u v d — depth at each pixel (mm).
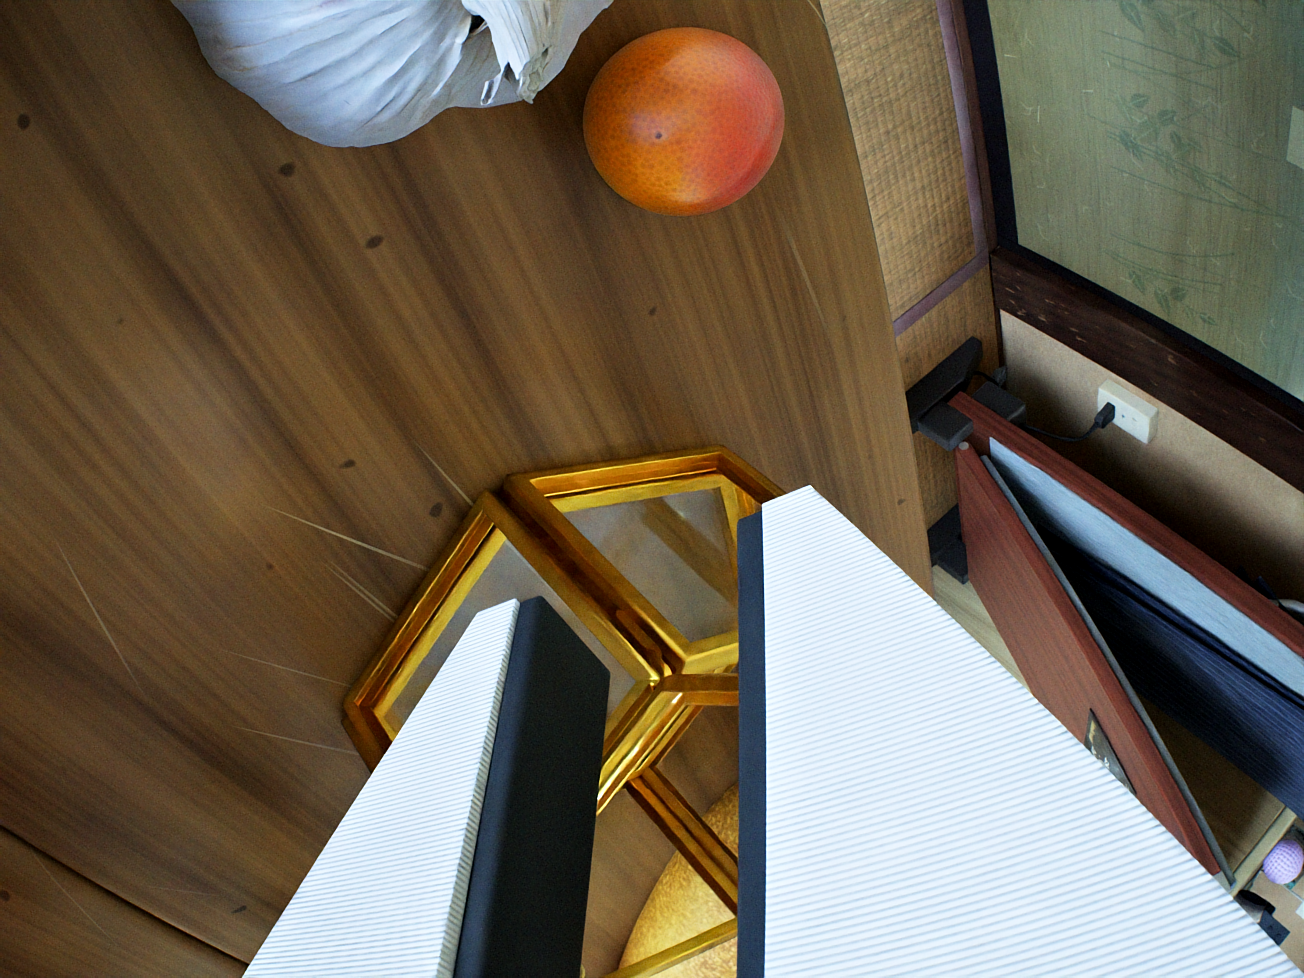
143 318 124
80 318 119
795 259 186
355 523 162
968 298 1433
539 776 60
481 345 158
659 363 181
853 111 1121
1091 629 1157
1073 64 1040
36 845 156
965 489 1427
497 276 153
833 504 234
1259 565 1284
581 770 65
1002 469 1399
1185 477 1335
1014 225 1346
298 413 146
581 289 163
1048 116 1140
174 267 123
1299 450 1068
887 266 1295
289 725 176
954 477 1667
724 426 199
